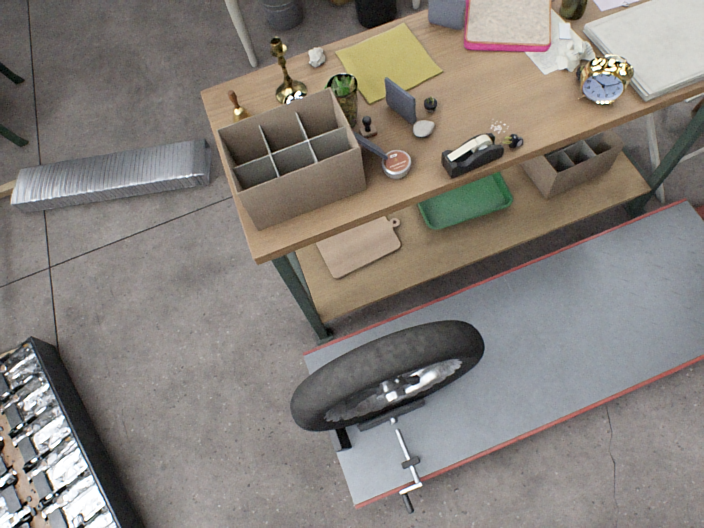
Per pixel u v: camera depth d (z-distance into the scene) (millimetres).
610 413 1799
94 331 2177
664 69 1314
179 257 2287
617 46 1365
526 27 1450
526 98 1353
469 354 1321
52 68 2954
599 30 1397
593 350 1722
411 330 1239
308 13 2890
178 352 2091
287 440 1890
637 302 1775
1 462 1825
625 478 1704
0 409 1925
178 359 2078
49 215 2479
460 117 1350
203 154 2410
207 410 1973
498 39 1442
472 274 2090
